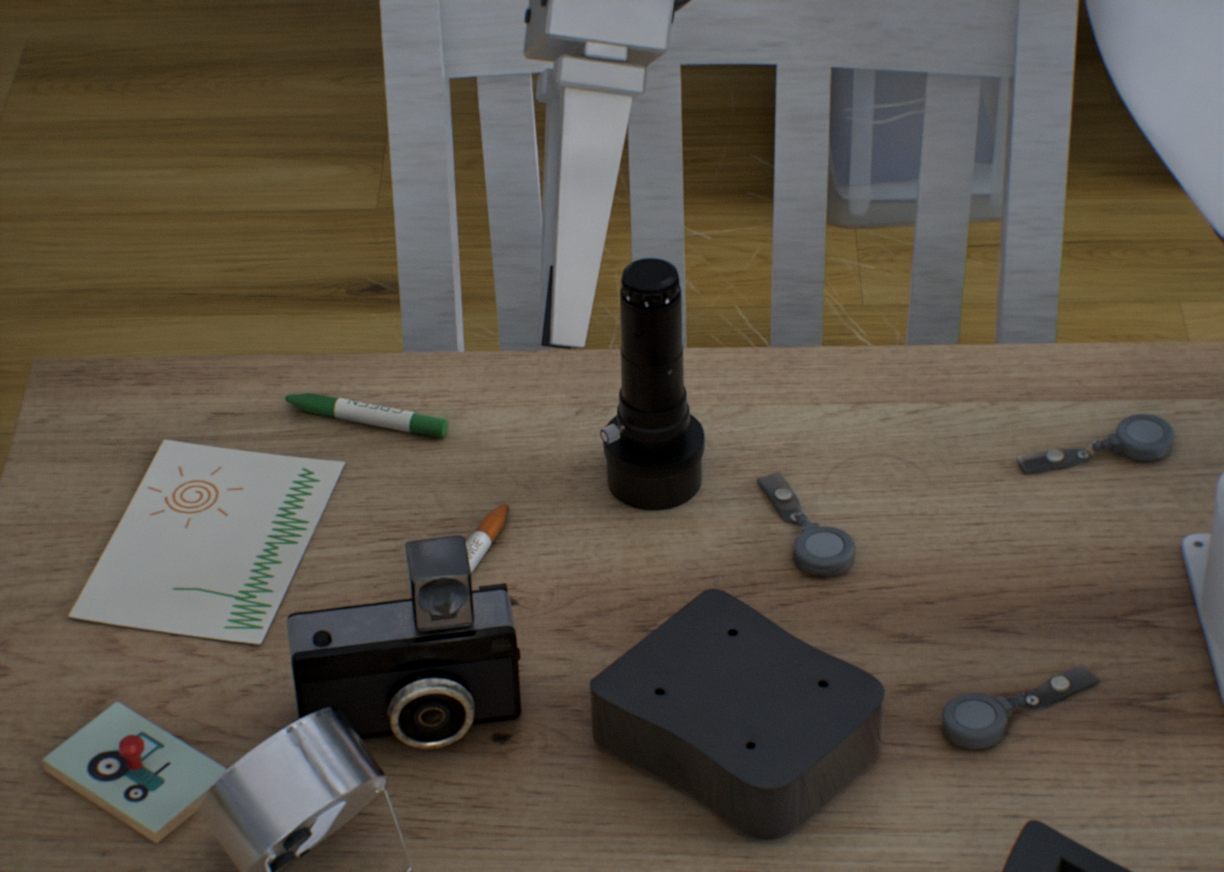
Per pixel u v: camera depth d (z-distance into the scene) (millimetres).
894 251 2983
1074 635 1416
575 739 1370
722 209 3054
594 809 1333
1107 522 1482
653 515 1498
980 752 1354
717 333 2880
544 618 1438
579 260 1083
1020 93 1644
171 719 1389
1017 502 1497
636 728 1331
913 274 1741
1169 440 1518
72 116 3247
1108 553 1463
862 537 1479
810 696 1332
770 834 1305
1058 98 1645
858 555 1468
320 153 3166
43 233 3061
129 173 3148
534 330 1775
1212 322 2870
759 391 1579
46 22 3419
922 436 1543
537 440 1551
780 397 1574
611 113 1082
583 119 1080
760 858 1305
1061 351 1599
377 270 2985
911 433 1546
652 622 1433
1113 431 1542
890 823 1320
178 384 1600
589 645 1422
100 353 2887
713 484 1517
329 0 3434
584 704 1389
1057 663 1400
